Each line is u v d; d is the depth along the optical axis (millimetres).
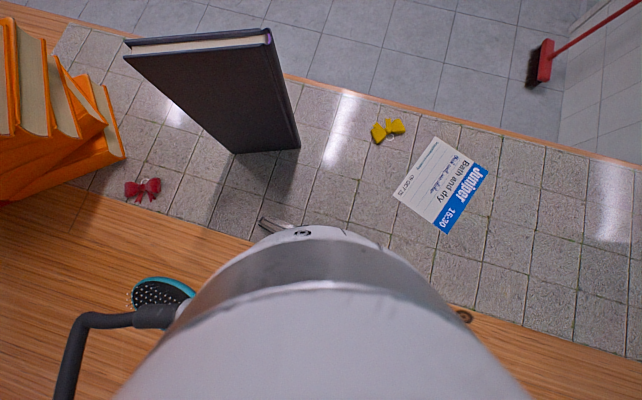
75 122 301
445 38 1442
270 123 275
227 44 169
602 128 1087
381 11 1486
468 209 341
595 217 337
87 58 397
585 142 1148
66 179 343
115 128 368
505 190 346
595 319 311
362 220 340
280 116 261
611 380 299
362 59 1421
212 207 346
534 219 337
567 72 1374
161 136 368
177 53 165
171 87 199
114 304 323
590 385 298
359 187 349
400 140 363
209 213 344
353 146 362
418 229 336
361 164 356
